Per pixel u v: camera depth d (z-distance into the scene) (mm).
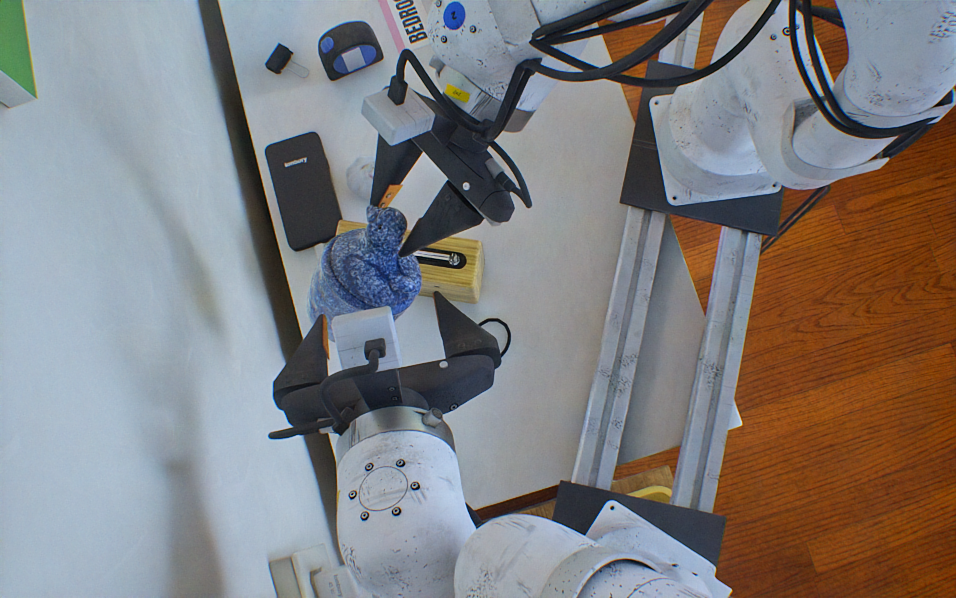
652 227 995
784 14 730
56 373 460
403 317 1025
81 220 554
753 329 1812
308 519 912
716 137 889
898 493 1737
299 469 943
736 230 991
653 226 995
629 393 960
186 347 693
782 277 1831
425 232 696
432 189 1054
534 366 1009
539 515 1268
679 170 964
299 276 1038
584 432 954
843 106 594
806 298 1821
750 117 748
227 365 793
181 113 890
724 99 817
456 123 643
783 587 1710
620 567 449
